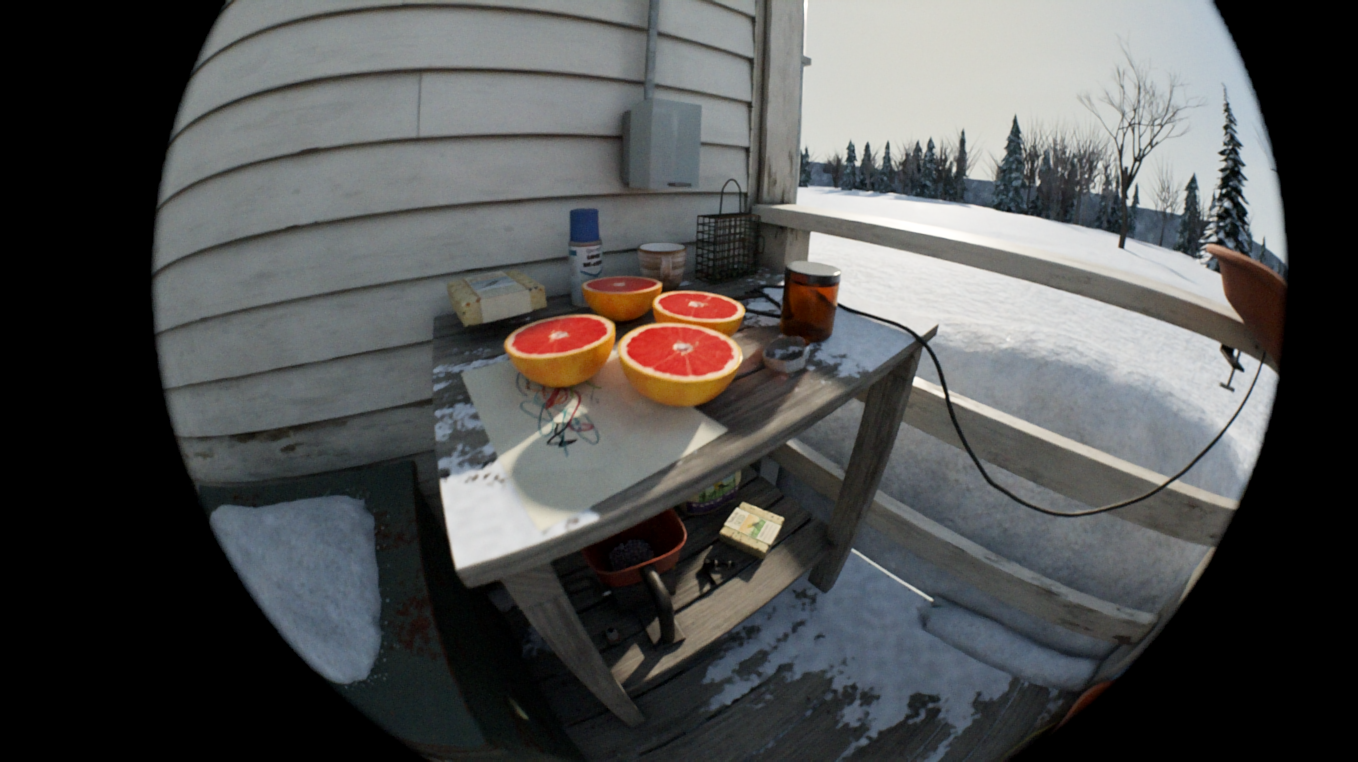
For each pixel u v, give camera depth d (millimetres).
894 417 565
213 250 206
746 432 296
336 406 387
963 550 550
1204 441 313
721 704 454
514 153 516
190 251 157
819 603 708
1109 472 341
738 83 748
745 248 793
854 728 363
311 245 339
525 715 237
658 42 616
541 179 552
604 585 577
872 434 602
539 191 553
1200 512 154
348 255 382
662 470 249
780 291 674
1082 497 374
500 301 404
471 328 449
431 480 514
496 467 227
